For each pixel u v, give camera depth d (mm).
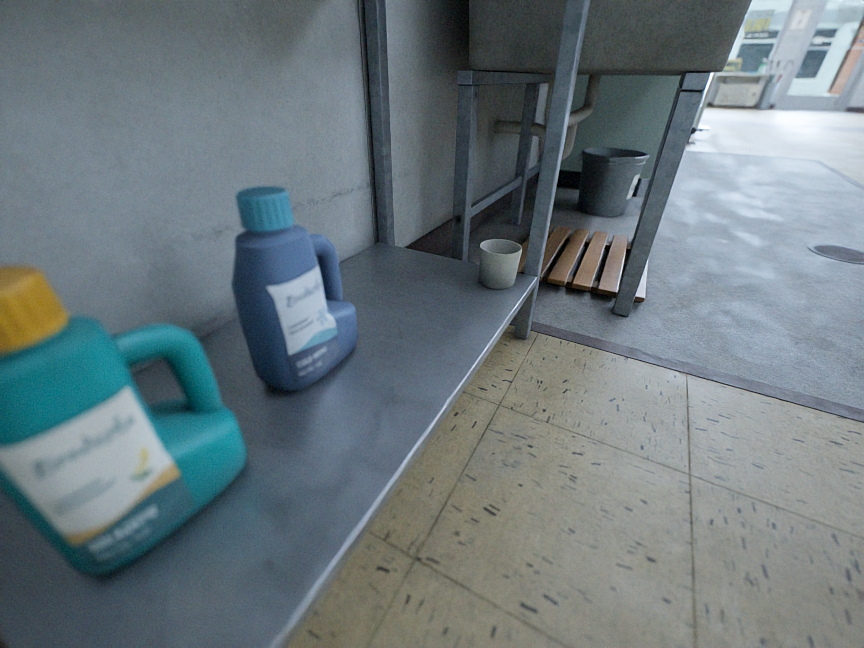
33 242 407
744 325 951
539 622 427
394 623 425
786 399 729
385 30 738
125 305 501
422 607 438
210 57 512
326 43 670
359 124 797
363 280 775
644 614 435
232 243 613
